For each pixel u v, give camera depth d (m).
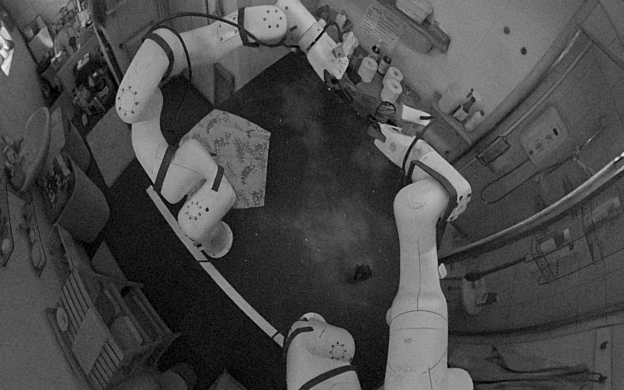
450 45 1.107
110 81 1.595
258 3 1.018
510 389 0.564
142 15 1.263
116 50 1.218
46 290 0.444
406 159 0.414
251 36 0.414
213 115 0.968
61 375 0.249
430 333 0.217
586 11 0.314
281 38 0.479
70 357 0.349
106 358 0.474
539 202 1.156
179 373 0.918
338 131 1.103
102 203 1.258
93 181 1.382
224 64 1.302
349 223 0.929
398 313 0.257
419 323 0.229
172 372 0.902
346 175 1.016
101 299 0.737
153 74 0.351
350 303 0.799
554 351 0.490
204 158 0.512
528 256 1.136
